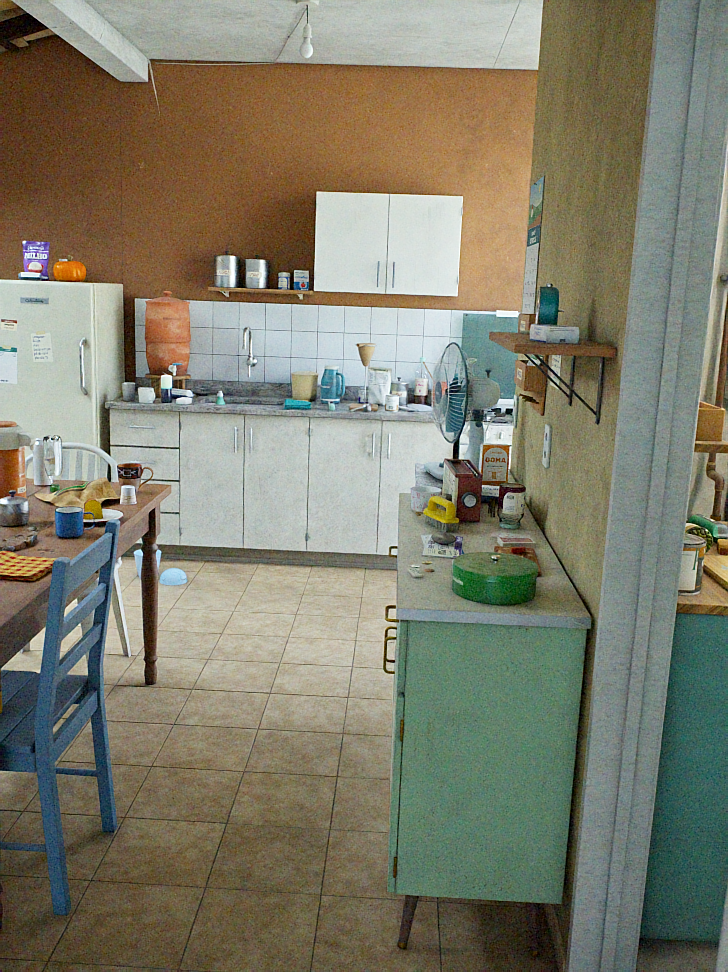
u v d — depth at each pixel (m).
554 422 2.589
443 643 2.007
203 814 2.740
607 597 1.881
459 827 2.095
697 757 2.173
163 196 5.332
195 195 5.322
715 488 3.235
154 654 3.587
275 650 3.996
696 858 2.226
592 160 2.218
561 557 2.390
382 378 5.252
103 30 4.423
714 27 1.655
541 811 2.078
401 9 4.103
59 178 5.337
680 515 1.839
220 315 5.449
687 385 1.787
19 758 2.201
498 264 5.325
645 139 1.711
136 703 3.445
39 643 3.979
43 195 5.361
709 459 3.321
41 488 3.397
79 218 5.378
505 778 2.065
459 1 3.961
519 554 2.374
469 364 3.200
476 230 5.292
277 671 3.785
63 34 4.260
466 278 5.349
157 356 5.203
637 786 1.963
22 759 2.201
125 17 4.385
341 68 5.147
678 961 2.202
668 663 1.910
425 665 2.019
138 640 4.052
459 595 2.067
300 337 5.453
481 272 5.338
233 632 4.186
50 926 2.243
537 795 2.070
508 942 2.245
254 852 2.565
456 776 2.070
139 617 4.330
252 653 3.955
